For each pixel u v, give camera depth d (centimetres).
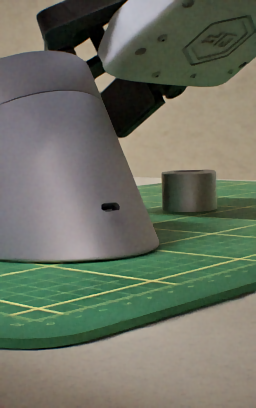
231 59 42.7
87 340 20.8
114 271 29.1
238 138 74.7
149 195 58.1
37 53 34.0
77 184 32.0
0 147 32.4
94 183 32.4
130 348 20.2
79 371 18.4
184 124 78.3
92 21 38.0
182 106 78.2
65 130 32.9
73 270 29.5
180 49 39.3
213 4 36.7
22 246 31.2
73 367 18.7
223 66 43.1
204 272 28.4
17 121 32.6
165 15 36.4
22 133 32.4
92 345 20.6
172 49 39.0
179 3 35.9
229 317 23.1
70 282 27.3
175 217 44.6
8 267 30.4
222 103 75.4
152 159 81.1
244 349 19.7
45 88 33.4
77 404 16.2
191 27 37.8
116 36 37.8
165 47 38.6
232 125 74.9
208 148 76.8
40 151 32.2
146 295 24.9
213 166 76.7
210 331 21.6
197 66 41.7
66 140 32.7
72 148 32.7
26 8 90.2
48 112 33.0
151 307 23.3
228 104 75.0
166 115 79.5
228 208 48.3
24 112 32.8
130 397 16.5
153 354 19.6
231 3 37.1
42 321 21.9
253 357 19.0
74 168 32.3
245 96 73.7
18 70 33.4
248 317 23.0
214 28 38.8
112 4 37.4
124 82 48.5
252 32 40.7
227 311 23.8
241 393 16.5
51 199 31.6
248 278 27.0
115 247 31.5
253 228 39.2
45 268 30.1
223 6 37.1
